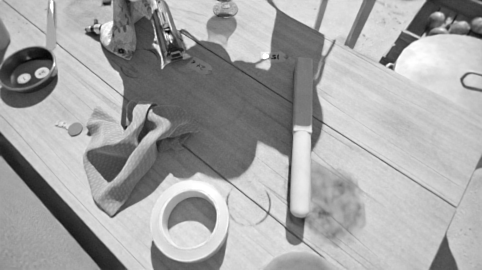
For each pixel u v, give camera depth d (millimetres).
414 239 422
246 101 540
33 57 591
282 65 579
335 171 473
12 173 516
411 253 414
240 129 512
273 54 592
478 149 487
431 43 976
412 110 525
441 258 1187
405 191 455
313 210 443
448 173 468
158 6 626
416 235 425
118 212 448
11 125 525
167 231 425
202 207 449
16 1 684
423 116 518
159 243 389
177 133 479
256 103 537
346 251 416
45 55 587
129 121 495
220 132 510
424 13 1470
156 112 467
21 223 369
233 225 436
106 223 441
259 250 419
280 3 1924
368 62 578
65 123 522
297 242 423
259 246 421
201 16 649
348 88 550
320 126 512
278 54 591
